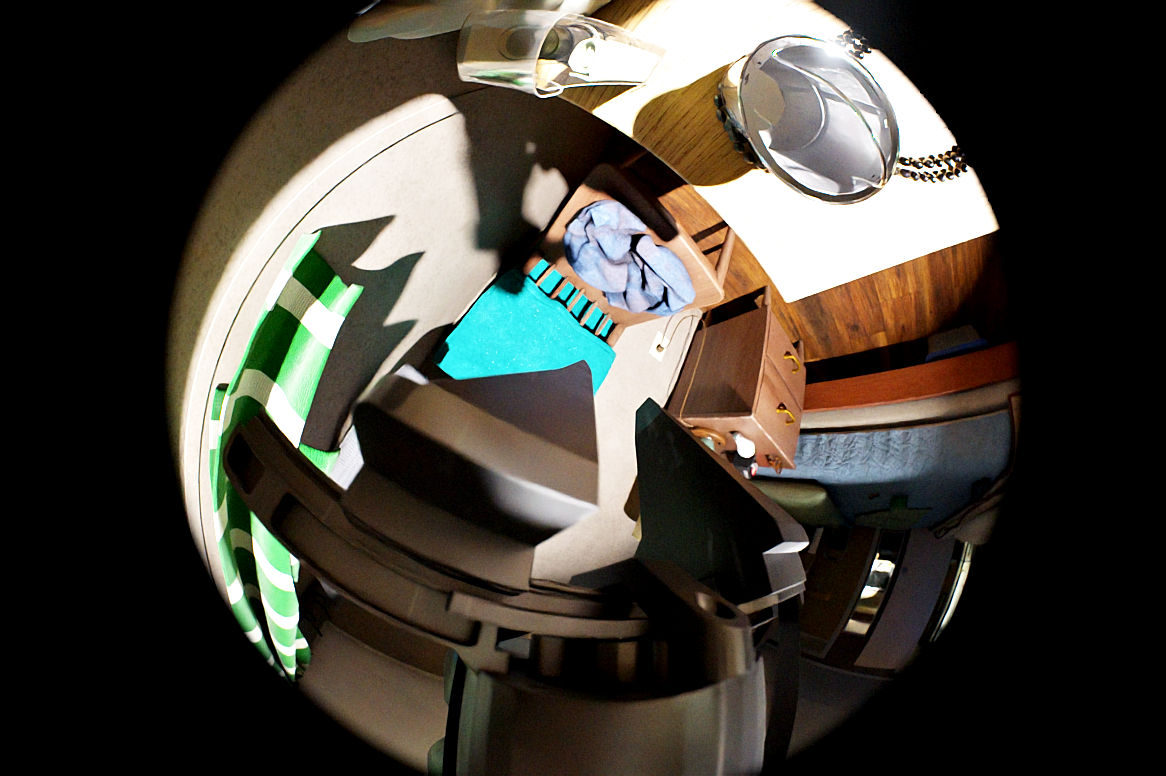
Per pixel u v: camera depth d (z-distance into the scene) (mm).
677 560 59
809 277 149
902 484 337
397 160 137
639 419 108
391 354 413
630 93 96
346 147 70
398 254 259
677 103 91
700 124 99
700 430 797
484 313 607
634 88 91
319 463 124
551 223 879
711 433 772
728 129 89
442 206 275
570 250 573
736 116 62
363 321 265
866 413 568
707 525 57
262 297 70
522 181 432
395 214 198
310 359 123
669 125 110
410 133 119
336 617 262
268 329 88
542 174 482
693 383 916
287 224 63
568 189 749
